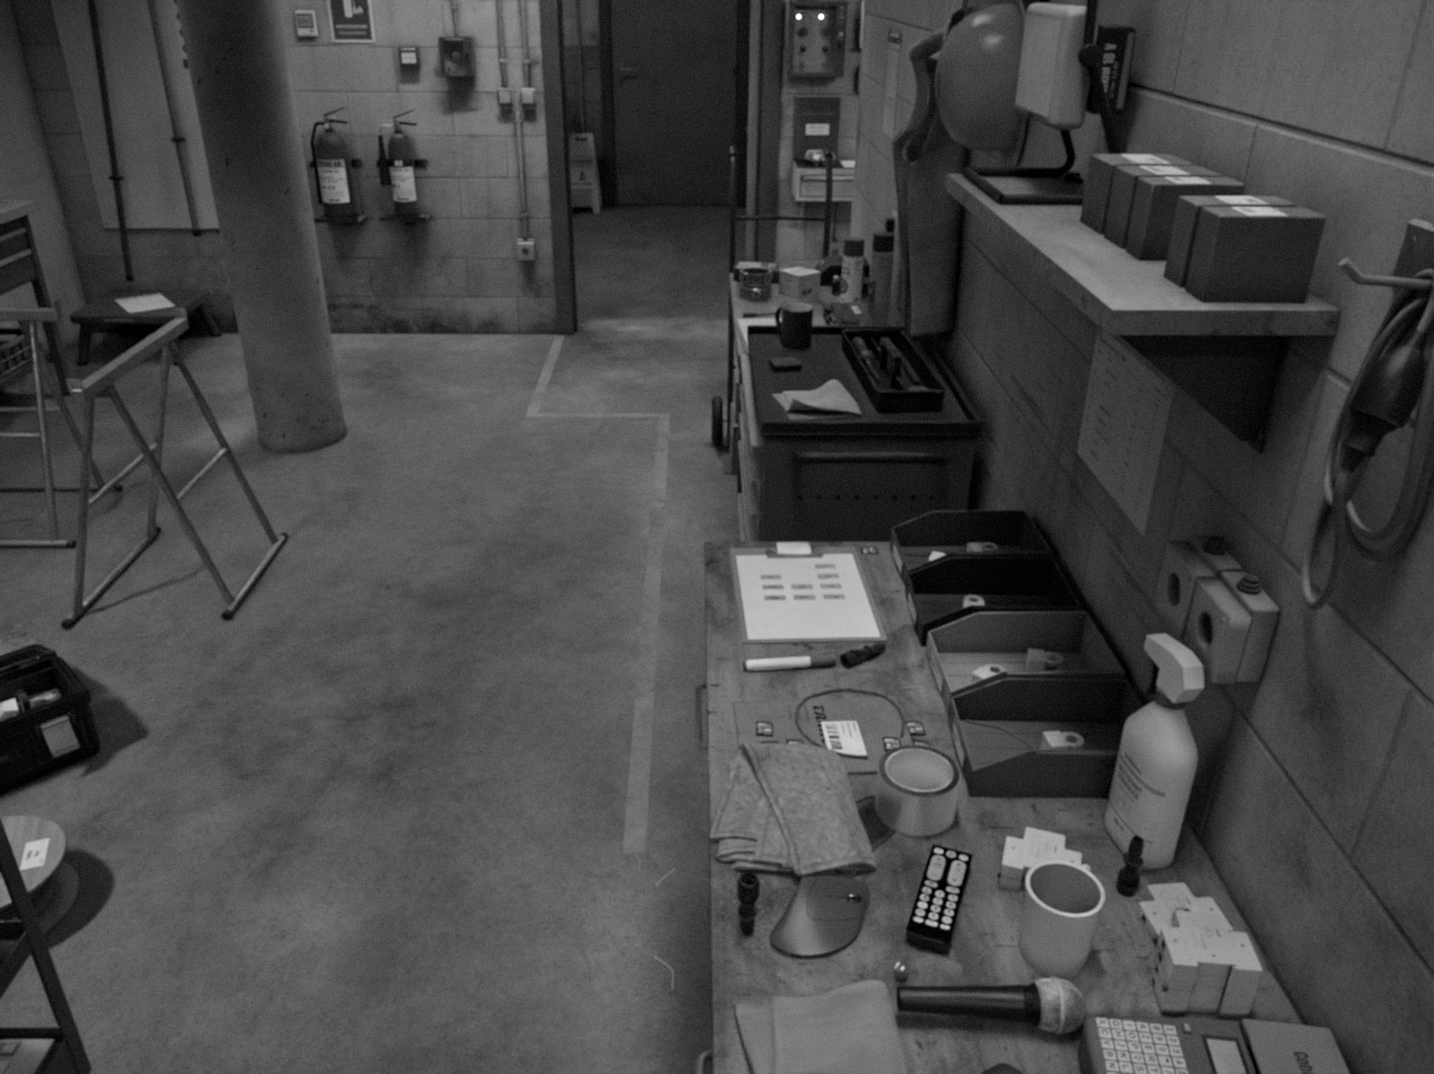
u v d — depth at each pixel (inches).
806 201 222.06
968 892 50.61
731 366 172.21
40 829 92.64
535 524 154.34
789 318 108.65
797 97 212.25
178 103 212.24
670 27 334.78
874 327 114.05
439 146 216.67
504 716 114.84
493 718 114.52
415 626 130.36
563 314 231.50
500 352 222.85
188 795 103.65
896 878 51.36
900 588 75.37
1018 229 54.43
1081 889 47.13
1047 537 76.78
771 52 209.18
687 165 352.87
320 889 93.22
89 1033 80.55
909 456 88.55
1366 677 40.32
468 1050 79.47
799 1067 41.50
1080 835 53.98
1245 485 49.19
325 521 154.79
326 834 99.11
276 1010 82.41
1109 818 53.71
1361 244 40.64
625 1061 78.75
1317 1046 41.27
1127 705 60.29
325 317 173.47
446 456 175.52
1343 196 41.77
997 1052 43.15
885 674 66.19
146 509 157.86
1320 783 43.28
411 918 90.44
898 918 49.20
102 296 222.27
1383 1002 39.31
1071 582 71.88
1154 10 58.97
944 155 98.76
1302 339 44.58
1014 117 80.93
